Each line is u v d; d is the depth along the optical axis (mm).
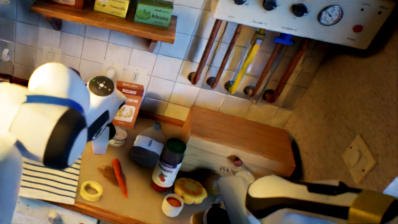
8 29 1587
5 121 588
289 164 1185
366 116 978
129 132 1519
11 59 1666
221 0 1007
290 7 967
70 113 591
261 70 1363
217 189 1229
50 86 654
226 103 1474
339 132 1078
